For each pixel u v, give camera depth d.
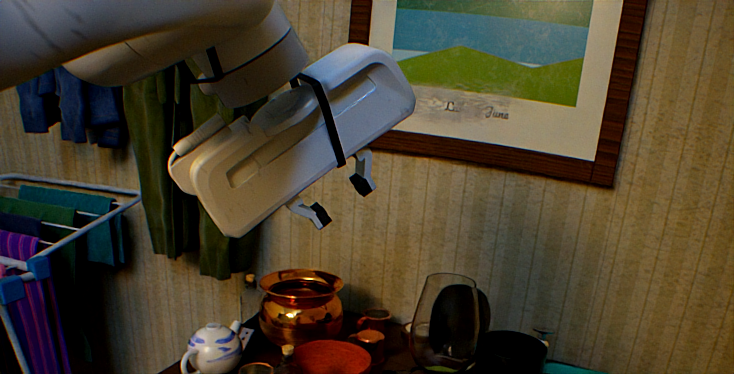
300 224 1.075
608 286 0.952
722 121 0.788
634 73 0.797
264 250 1.124
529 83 0.838
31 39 0.195
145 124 0.904
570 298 0.981
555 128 0.857
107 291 1.310
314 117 0.439
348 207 1.031
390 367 0.940
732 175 0.816
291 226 1.082
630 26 0.751
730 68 0.752
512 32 0.811
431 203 0.982
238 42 0.356
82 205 1.102
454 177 0.951
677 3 0.736
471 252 0.999
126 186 1.161
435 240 1.009
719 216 0.848
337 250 1.075
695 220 0.863
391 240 1.034
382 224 1.026
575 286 0.969
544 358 0.826
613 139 0.829
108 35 0.212
